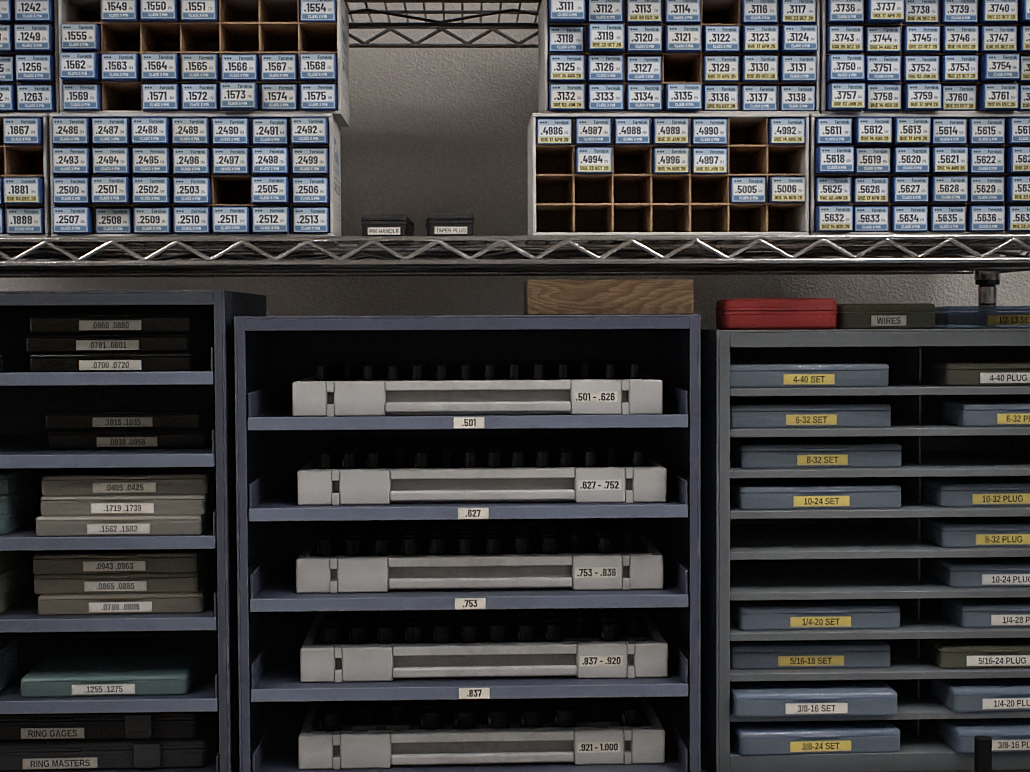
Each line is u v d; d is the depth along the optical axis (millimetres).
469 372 1776
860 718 1795
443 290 2300
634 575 1767
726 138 1705
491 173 2295
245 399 1699
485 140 2293
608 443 1902
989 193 1715
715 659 1789
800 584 1838
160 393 2050
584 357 2067
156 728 1765
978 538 1808
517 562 1762
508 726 1799
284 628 2010
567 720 1795
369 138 2287
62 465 1696
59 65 1684
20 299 1686
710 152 1704
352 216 2291
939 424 1846
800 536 1908
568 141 1698
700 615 1901
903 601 1922
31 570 2046
